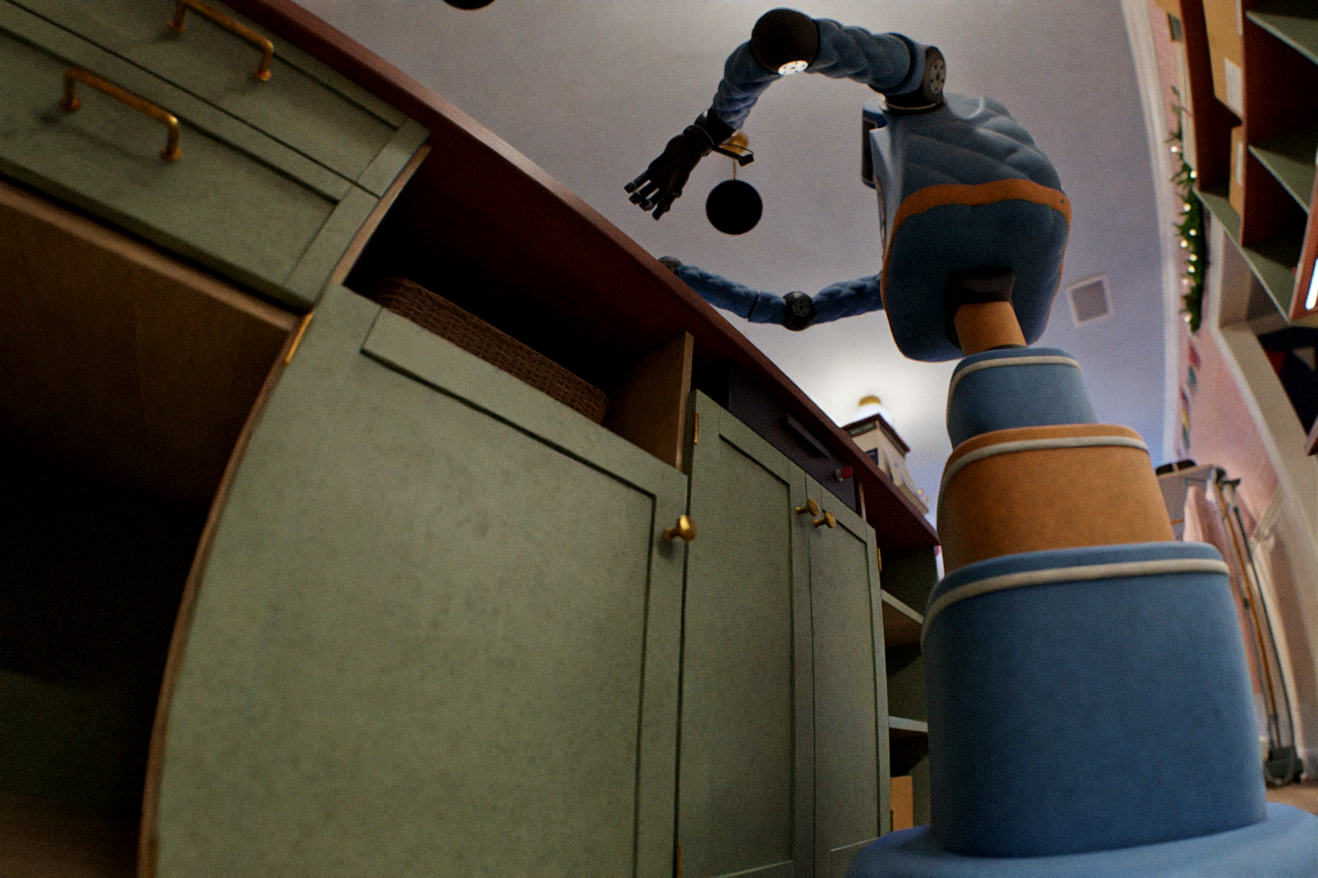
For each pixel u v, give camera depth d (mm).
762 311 1069
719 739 614
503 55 1409
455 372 424
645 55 1472
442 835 348
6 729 348
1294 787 1450
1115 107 1408
